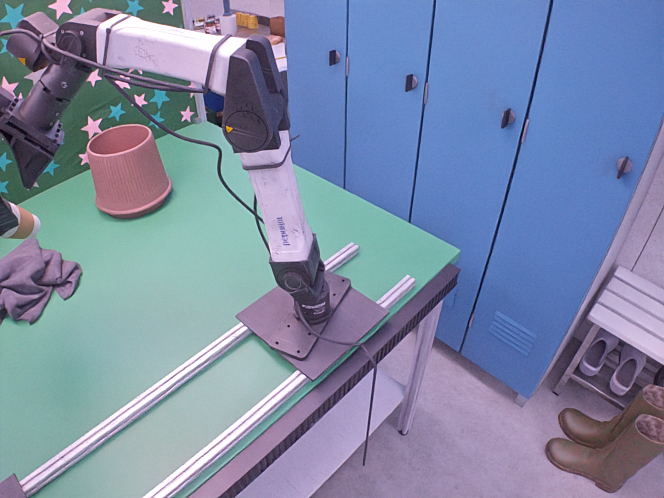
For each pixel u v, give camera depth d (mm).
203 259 965
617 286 1445
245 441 659
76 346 781
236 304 869
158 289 896
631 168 913
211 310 857
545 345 1334
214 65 515
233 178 1206
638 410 1232
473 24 1030
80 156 1214
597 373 1524
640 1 739
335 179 1707
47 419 664
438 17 1088
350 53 1357
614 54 830
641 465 1167
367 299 847
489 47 1032
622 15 779
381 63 1292
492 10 978
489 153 1178
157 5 1174
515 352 1442
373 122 1430
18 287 823
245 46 544
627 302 1388
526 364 1429
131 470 613
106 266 944
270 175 611
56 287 886
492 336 1488
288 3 1437
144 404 679
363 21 1261
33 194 1150
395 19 1182
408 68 1233
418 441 1499
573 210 1073
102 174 993
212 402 708
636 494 1301
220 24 2070
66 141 1161
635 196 1001
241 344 798
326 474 1193
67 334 801
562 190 1071
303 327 783
